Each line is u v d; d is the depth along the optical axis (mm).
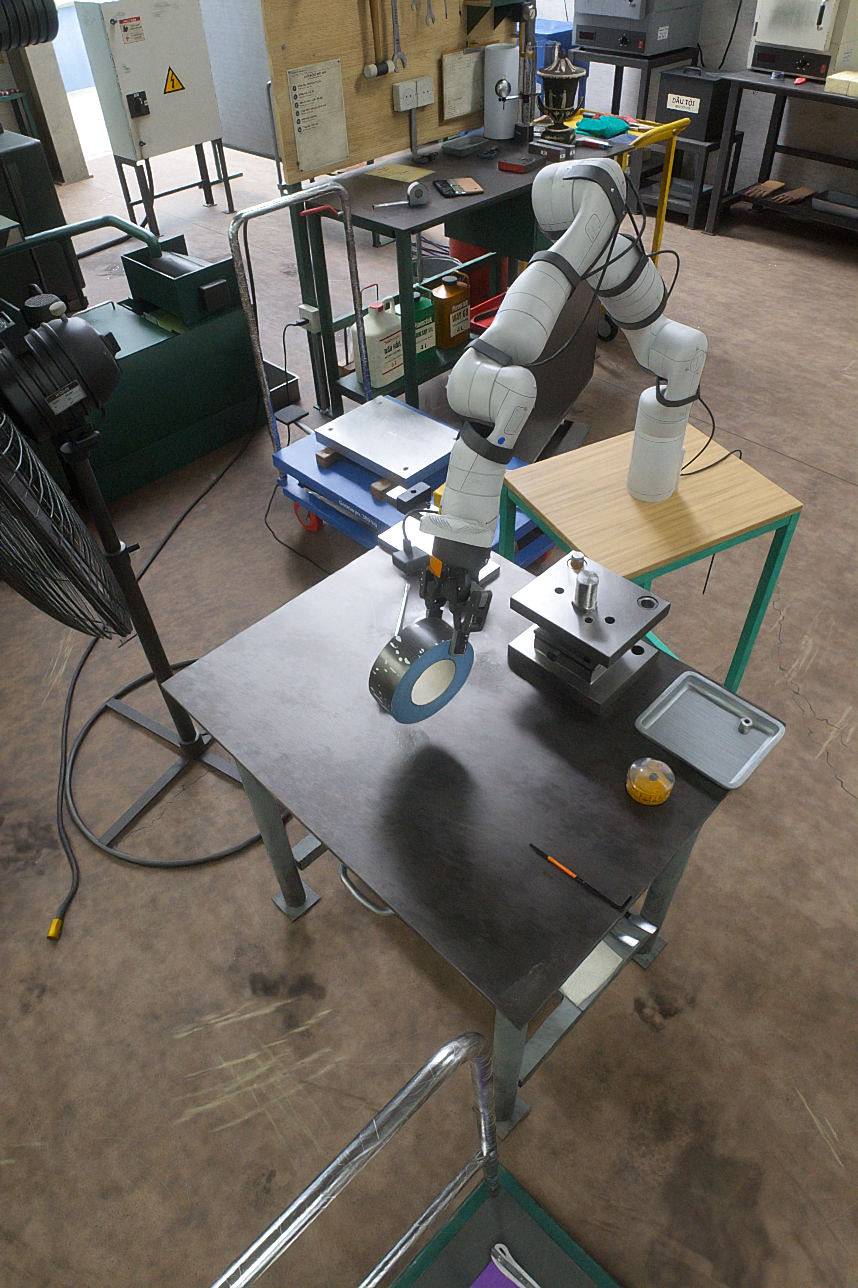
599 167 974
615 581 1211
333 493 2394
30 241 2713
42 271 3908
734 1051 1553
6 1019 1642
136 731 2169
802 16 3729
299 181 2676
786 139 4565
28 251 3813
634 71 4971
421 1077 749
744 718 1152
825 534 2643
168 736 2133
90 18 4087
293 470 2495
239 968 1708
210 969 1708
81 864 1893
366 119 2733
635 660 1234
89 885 1854
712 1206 1372
